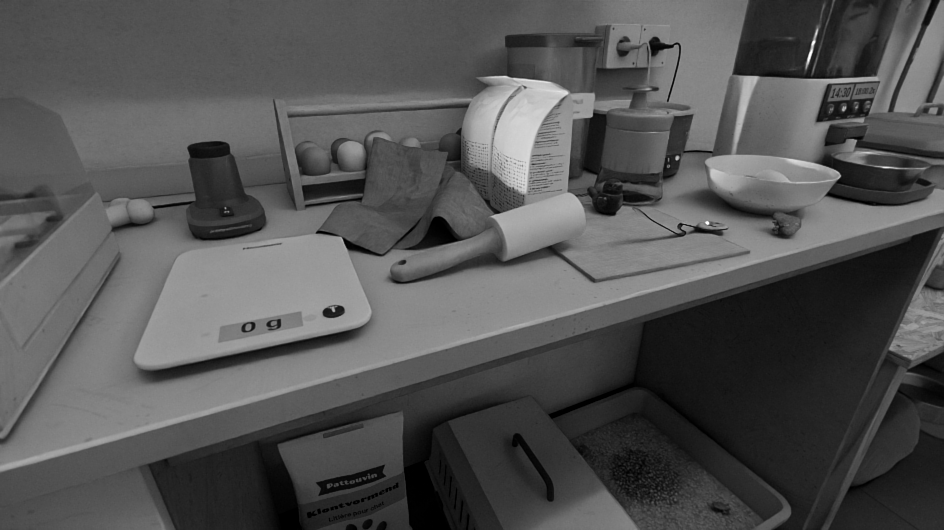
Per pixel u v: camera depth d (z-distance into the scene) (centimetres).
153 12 66.8
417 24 82.8
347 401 34.8
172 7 67.5
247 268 45.8
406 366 36.0
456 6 84.5
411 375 36.5
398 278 46.2
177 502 38.0
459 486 98.4
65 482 28.1
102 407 30.7
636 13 101.4
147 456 29.7
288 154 65.3
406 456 123.3
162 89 70.6
